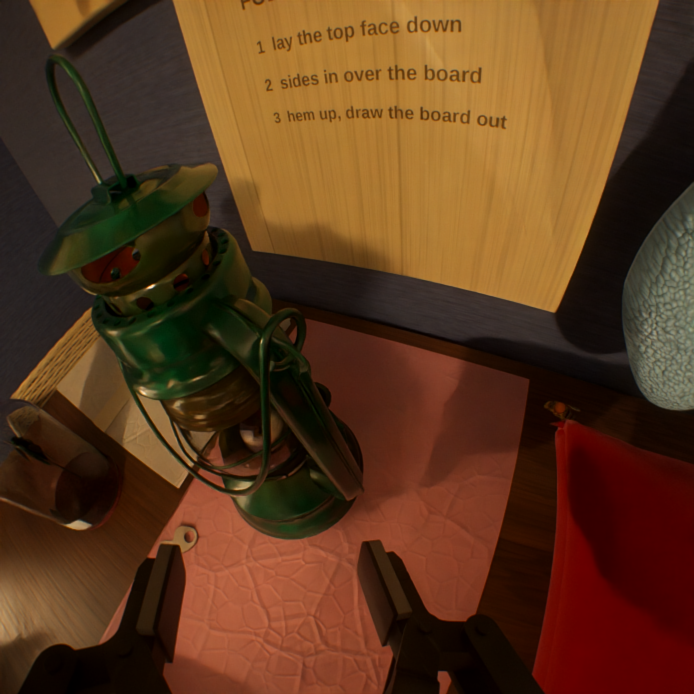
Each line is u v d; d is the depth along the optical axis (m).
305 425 0.118
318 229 0.207
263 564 0.211
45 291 0.547
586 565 0.126
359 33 0.105
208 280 0.093
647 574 0.102
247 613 0.189
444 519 0.222
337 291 0.353
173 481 0.246
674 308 0.127
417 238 0.183
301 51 0.118
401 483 0.242
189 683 0.155
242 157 0.181
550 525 0.208
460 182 0.146
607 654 0.090
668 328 0.134
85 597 0.189
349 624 0.183
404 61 0.109
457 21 0.089
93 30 0.178
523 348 0.301
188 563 0.211
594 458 0.157
